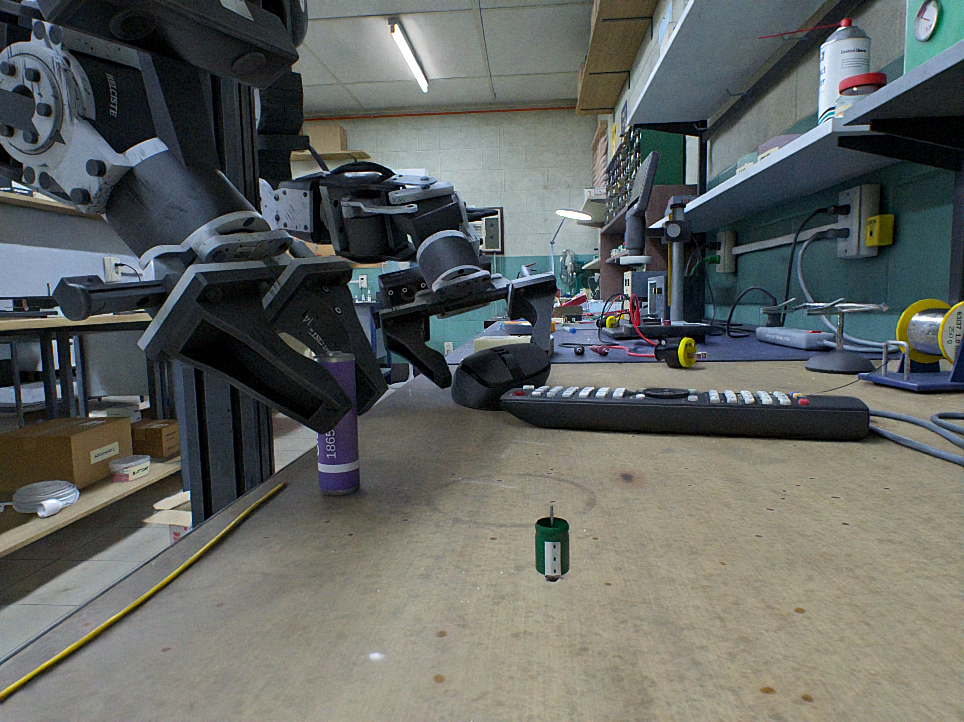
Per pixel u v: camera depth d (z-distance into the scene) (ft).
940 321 1.818
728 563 0.694
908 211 3.242
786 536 0.767
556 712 0.453
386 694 0.478
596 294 15.276
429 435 1.366
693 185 7.124
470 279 1.927
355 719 0.450
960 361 1.759
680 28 4.444
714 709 0.453
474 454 1.195
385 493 0.968
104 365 12.445
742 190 4.089
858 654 0.517
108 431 8.083
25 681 0.497
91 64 0.954
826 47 3.139
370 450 1.243
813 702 0.458
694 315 4.789
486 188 19.664
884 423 1.390
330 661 0.523
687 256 7.209
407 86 17.669
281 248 1.043
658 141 7.988
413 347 1.808
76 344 12.318
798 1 4.065
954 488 0.935
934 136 2.410
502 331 5.220
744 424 1.267
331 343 1.055
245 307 0.878
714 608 0.597
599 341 3.919
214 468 1.886
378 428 1.451
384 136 19.760
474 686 0.485
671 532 0.787
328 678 0.499
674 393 1.377
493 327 5.901
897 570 0.668
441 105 19.421
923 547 0.726
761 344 3.459
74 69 0.921
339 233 2.323
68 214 9.218
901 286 3.313
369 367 1.015
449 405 1.736
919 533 0.767
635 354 2.953
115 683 0.499
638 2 9.577
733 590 0.632
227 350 0.911
